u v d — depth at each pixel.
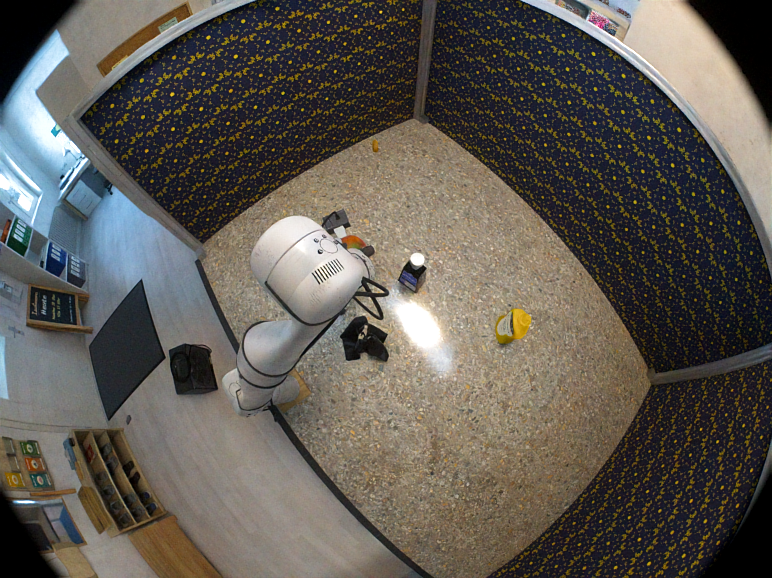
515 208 1.028
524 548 0.606
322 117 0.897
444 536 0.655
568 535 0.513
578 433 0.744
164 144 0.544
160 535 0.906
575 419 0.762
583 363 0.825
